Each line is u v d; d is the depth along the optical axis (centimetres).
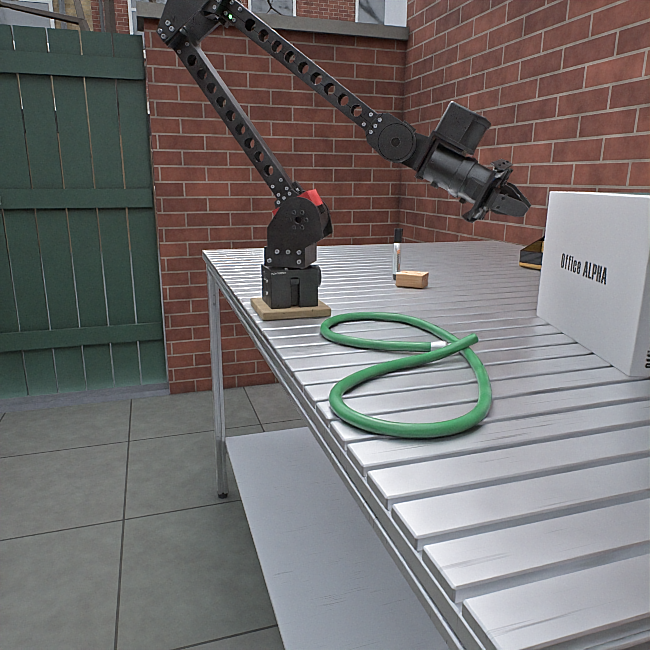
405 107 290.8
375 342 74.7
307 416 65.9
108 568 163.2
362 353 73.8
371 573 129.5
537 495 40.9
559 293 85.6
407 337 82.4
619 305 68.0
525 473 44.1
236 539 176.6
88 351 284.4
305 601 120.8
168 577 159.6
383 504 41.2
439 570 33.2
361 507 49.0
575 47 175.3
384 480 42.8
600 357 72.7
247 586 156.3
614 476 43.6
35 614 145.9
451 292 113.8
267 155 89.6
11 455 229.0
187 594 153.2
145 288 285.3
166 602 150.2
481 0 220.8
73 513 189.8
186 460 225.7
